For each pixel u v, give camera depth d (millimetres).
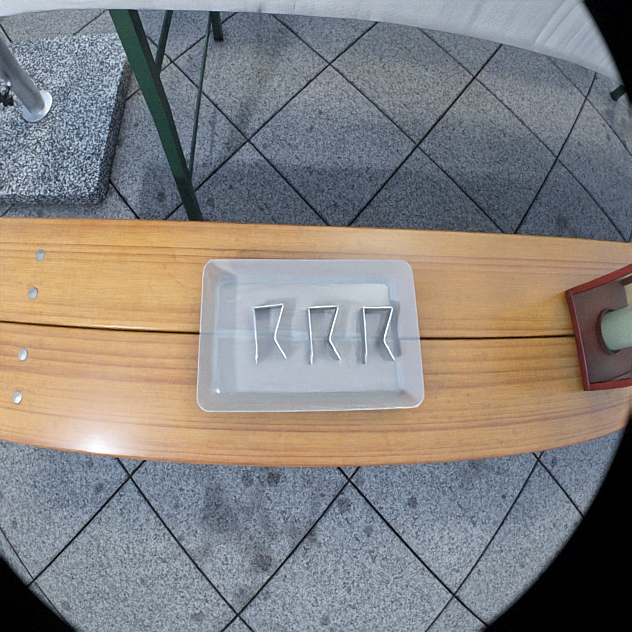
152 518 761
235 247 449
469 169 1046
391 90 1116
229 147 1034
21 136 952
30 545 719
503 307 439
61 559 718
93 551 731
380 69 1139
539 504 785
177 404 394
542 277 452
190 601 712
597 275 456
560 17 296
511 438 393
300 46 1154
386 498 791
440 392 407
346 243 455
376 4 320
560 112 1137
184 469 794
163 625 692
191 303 427
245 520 769
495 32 333
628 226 1022
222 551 747
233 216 974
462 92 1143
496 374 415
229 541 754
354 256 451
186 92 1085
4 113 975
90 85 1006
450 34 1206
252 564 742
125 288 429
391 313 410
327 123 1070
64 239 443
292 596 725
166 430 386
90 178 920
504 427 397
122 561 729
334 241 455
